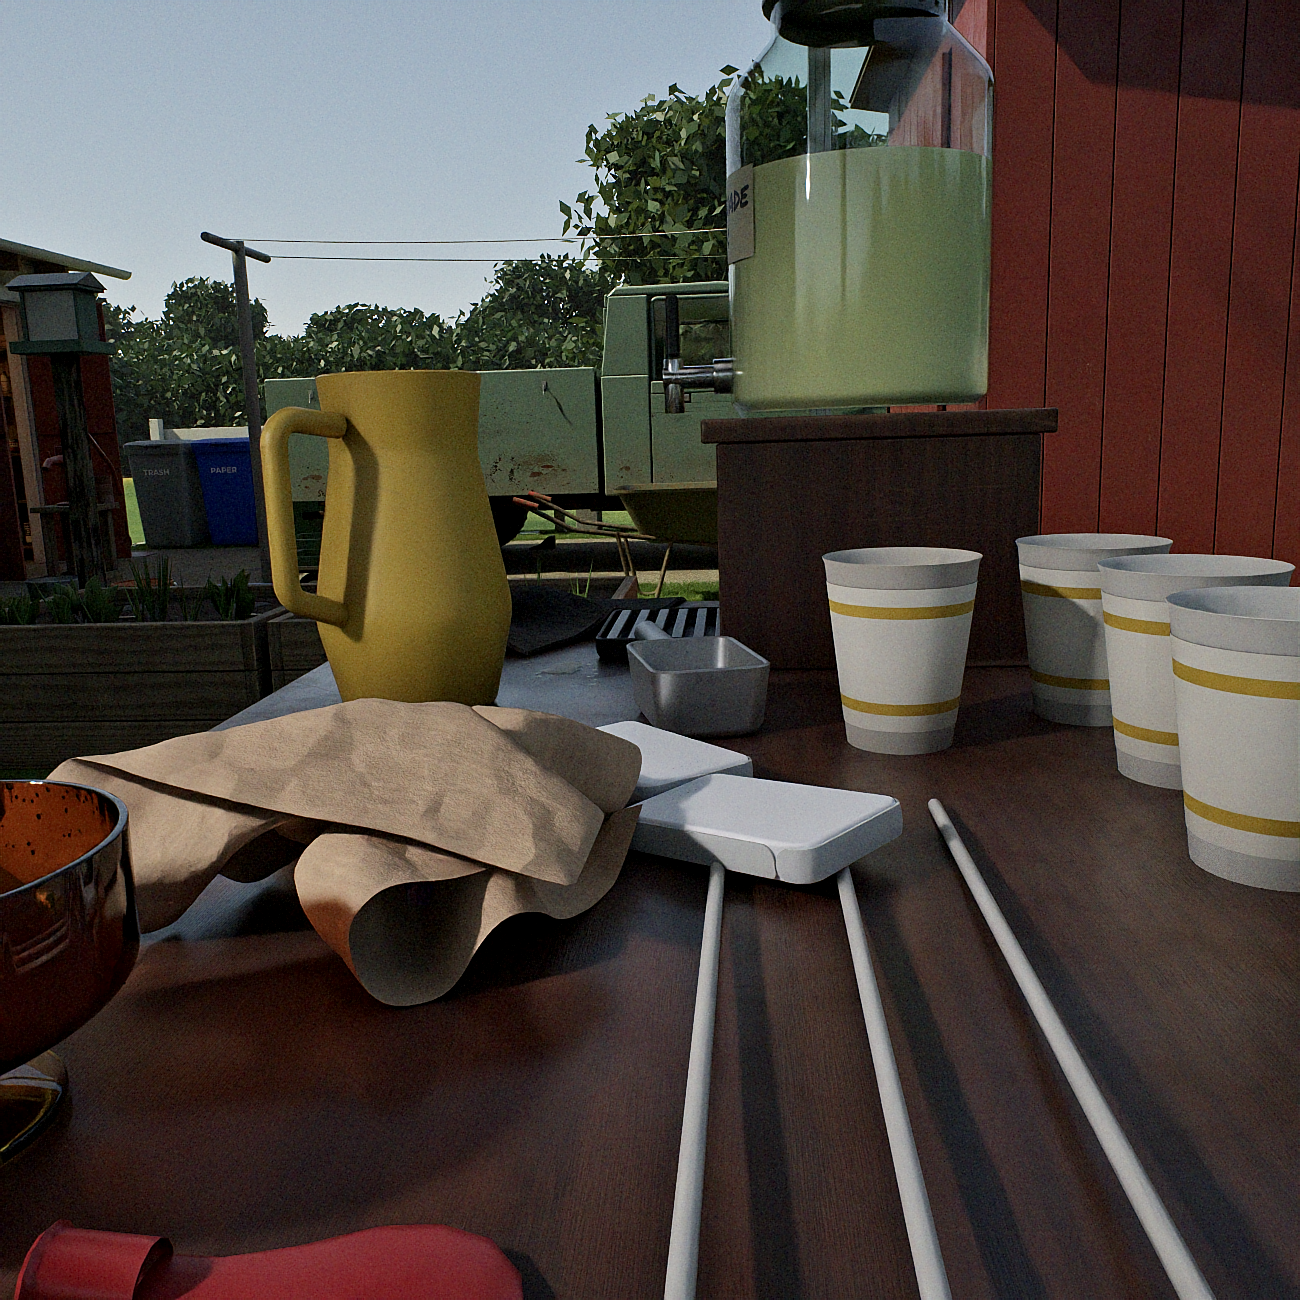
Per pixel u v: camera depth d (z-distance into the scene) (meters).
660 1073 0.292
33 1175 0.259
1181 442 2.953
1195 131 2.813
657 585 6.202
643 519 5.680
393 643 0.635
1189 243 2.862
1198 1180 0.245
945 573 0.538
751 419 0.737
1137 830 0.451
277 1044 0.312
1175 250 2.868
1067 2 2.782
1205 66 2.785
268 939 0.378
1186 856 0.423
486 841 0.353
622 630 0.868
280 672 3.127
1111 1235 0.229
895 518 0.742
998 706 0.652
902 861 0.427
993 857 0.428
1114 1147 0.236
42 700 3.198
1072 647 0.596
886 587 0.541
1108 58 2.798
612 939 0.370
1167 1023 0.308
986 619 0.750
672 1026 0.315
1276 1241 0.226
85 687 3.180
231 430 10.554
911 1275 0.220
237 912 0.401
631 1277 0.222
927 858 0.429
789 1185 0.247
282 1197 0.249
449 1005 0.330
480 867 0.355
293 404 7.179
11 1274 0.228
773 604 0.759
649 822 0.436
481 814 0.363
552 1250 0.230
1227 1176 0.246
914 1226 0.213
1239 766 0.386
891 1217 0.236
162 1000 0.339
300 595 0.610
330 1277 0.213
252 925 0.390
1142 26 2.779
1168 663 0.484
